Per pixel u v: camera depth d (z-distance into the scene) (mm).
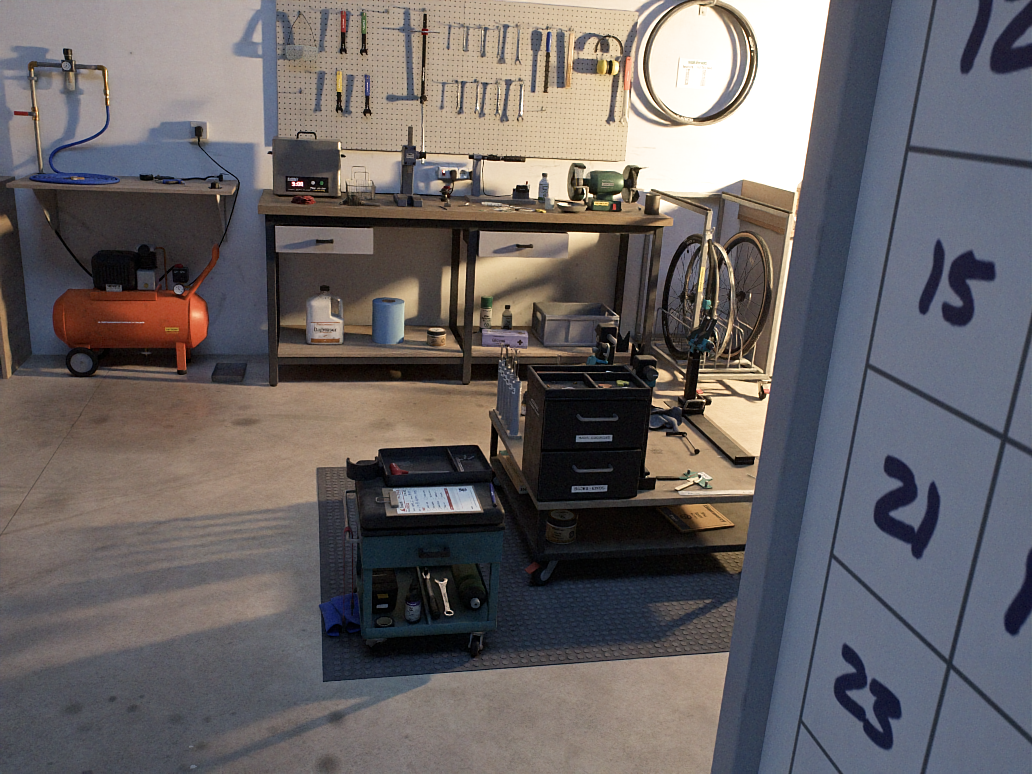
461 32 4719
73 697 2263
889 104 289
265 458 3710
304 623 2624
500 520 2387
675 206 5274
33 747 2092
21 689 2279
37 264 4686
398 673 2426
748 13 5007
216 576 2836
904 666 284
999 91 243
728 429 4352
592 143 5038
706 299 4474
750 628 358
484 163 4978
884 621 294
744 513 3183
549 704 2347
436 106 4810
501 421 3360
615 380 2842
